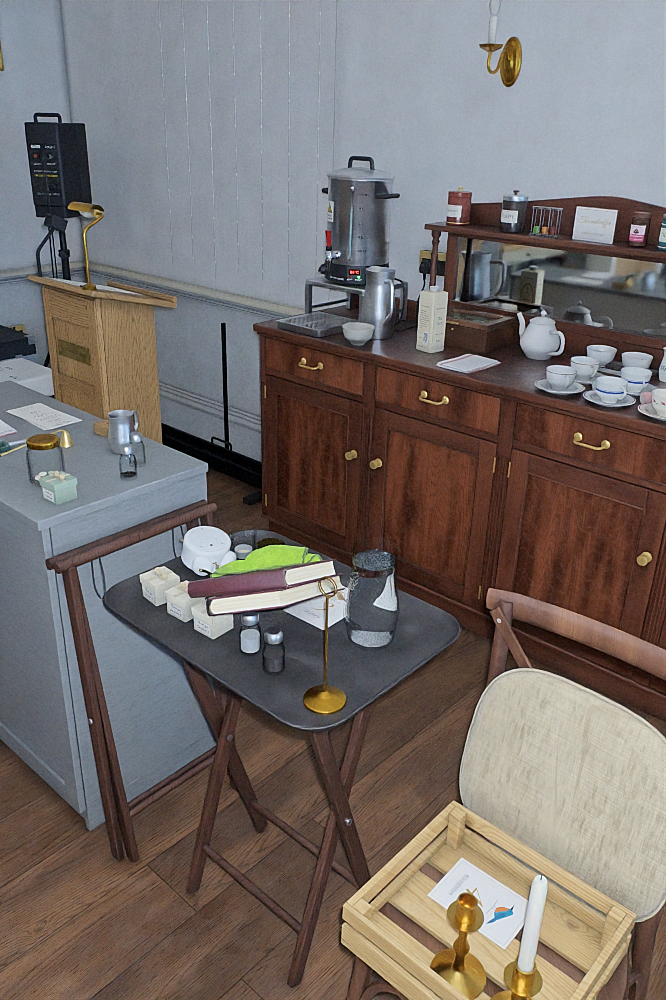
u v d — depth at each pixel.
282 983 1.726
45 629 1.843
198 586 1.515
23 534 1.773
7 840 2.045
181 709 2.196
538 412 2.455
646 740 1.274
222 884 1.944
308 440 3.173
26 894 1.906
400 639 1.526
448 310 3.018
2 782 2.220
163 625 1.549
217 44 3.610
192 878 1.896
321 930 1.840
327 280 3.175
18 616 1.947
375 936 1.241
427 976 1.182
